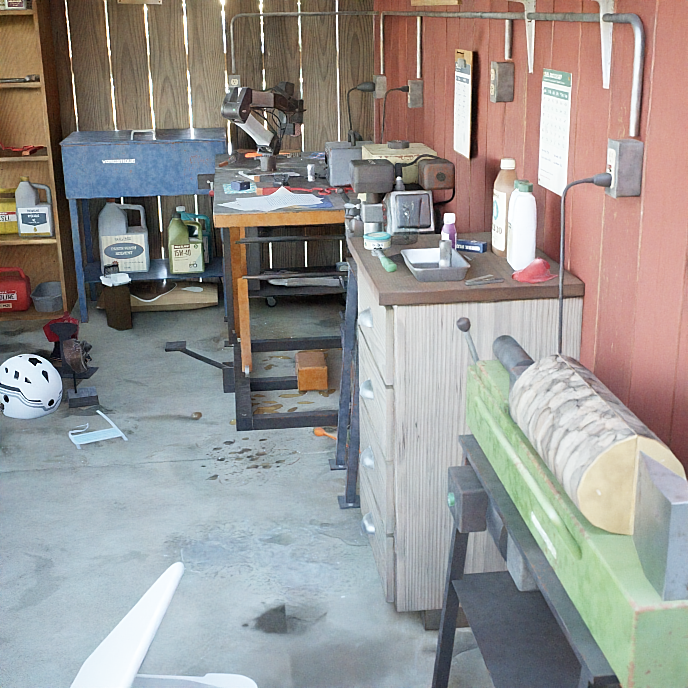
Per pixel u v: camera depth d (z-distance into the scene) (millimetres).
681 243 1802
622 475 1426
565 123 2380
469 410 2153
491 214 3107
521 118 2741
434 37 3812
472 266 2467
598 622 1418
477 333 2317
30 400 3859
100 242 5124
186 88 5282
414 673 2379
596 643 1435
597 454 1419
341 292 4703
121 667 1676
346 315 3298
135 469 3461
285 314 5186
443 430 2380
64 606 2670
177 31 5194
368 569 2822
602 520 1444
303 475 3396
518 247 2392
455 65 3364
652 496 1311
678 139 1794
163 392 4154
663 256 1880
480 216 3246
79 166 4860
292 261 5617
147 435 3736
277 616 2610
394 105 4792
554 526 1458
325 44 5293
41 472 3450
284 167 4483
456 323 2138
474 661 2419
